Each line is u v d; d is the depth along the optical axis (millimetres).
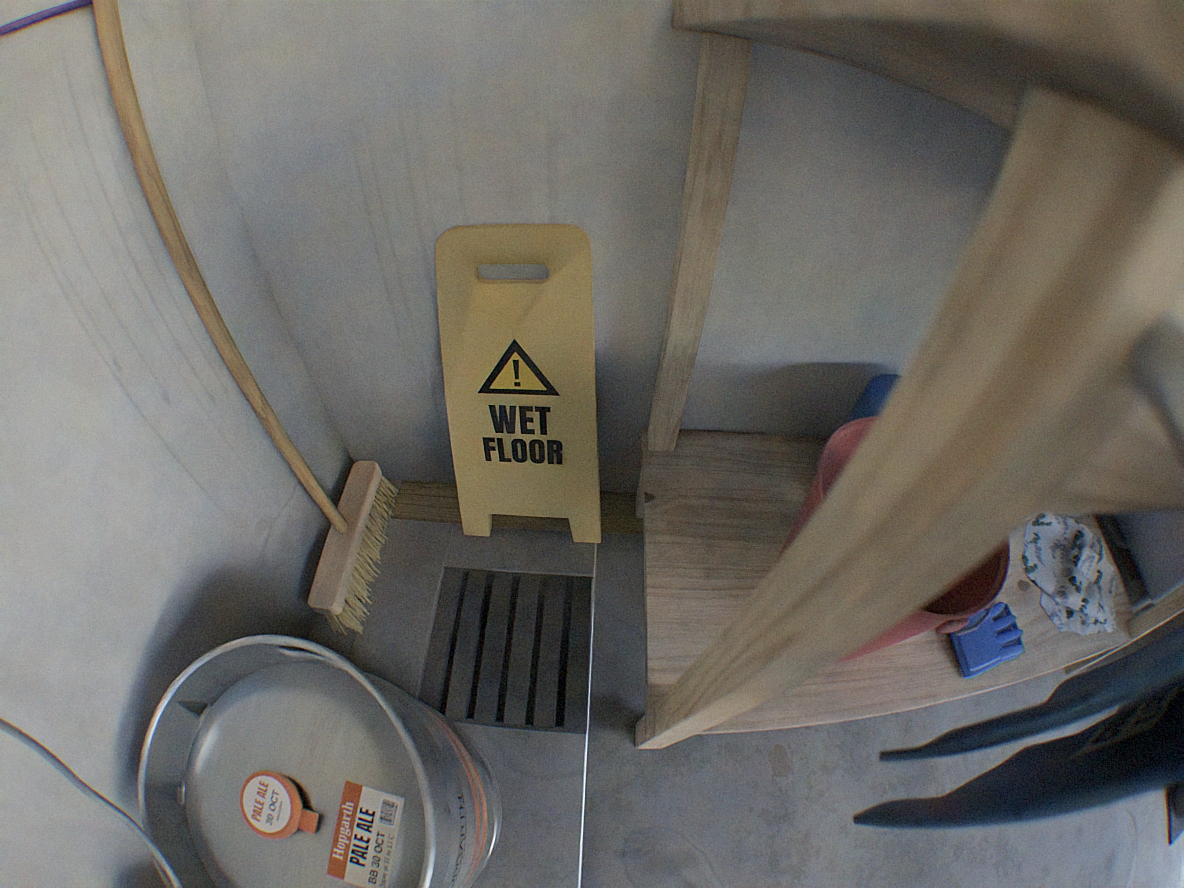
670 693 441
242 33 298
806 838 558
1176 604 387
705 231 482
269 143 428
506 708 715
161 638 404
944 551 113
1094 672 185
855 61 246
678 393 685
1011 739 122
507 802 613
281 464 698
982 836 488
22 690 181
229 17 274
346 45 345
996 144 361
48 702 211
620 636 805
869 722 679
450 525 944
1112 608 541
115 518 349
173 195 366
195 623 473
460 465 797
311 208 513
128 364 358
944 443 98
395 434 886
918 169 424
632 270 597
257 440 628
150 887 238
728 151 404
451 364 664
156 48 235
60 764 163
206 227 442
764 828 578
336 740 372
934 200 451
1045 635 538
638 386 764
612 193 512
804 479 757
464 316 612
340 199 507
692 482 749
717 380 743
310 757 354
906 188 448
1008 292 71
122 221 301
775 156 452
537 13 338
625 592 861
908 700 508
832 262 554
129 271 332
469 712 810
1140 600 549
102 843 205
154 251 363
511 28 351
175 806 292
